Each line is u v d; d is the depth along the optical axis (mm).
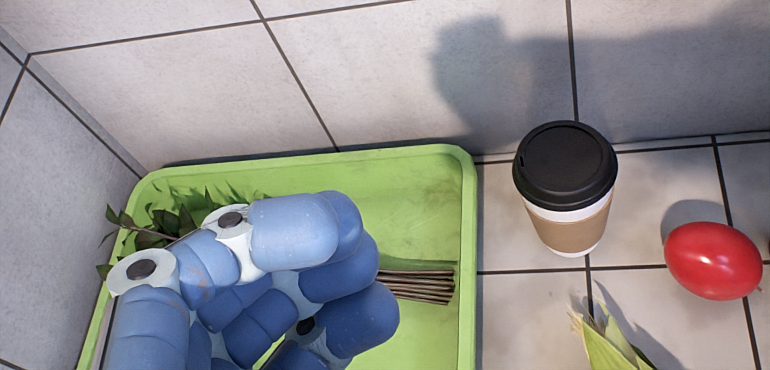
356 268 148
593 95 523
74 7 487
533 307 515
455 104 546
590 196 438
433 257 554
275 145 615
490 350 506
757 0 434
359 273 149
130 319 105
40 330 525
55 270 545
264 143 614
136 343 100
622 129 556
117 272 115
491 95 533
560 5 450
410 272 527
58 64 543
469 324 468
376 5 463
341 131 589
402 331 529
